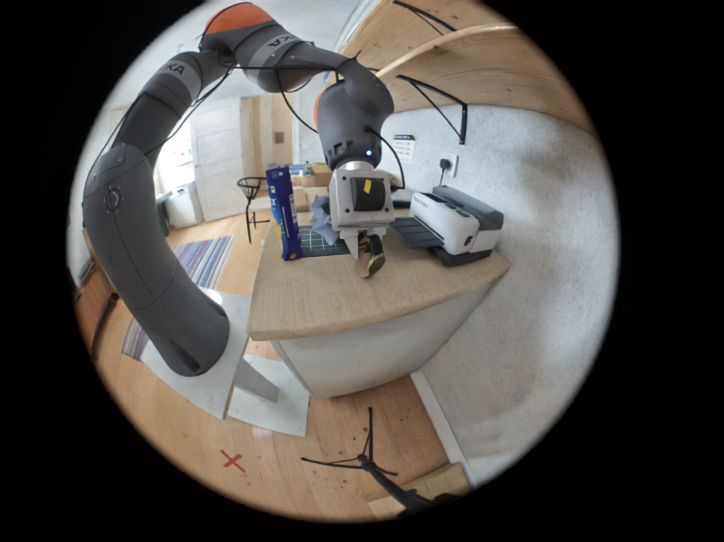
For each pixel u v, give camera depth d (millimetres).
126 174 72
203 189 2201
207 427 336
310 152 2650
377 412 612
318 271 287
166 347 163
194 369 205
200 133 1717
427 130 556
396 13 162
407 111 637
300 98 2081
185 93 118
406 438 450
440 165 506
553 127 96
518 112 179
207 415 409
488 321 379
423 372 692
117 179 59
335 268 295
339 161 249
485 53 72
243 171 2499
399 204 557
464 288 262
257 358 833
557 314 147
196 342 217
